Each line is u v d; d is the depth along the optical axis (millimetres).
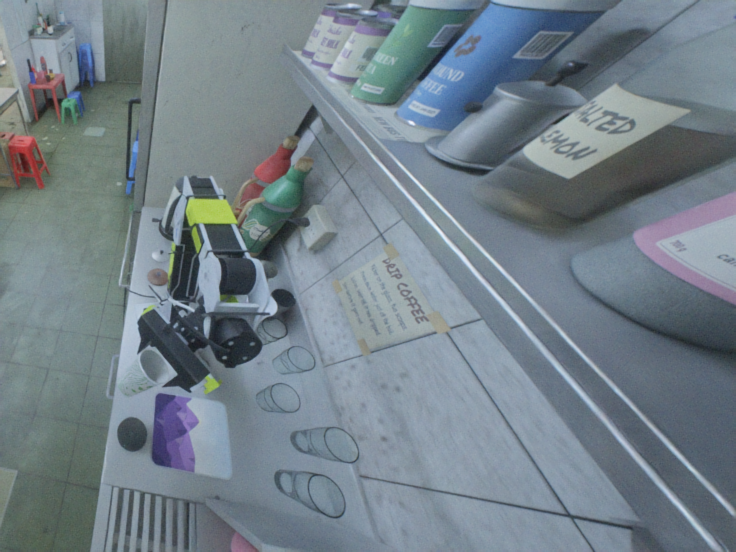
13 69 3125
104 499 531
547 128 311
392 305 468
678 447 123
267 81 711
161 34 663
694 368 157
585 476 256
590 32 289
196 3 606
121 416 623
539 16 253
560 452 272
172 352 305
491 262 196
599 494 247
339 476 517
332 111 400
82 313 1769
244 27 628
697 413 142
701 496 116
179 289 567
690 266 154
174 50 685
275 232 817
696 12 232
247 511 470
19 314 1771
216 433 596
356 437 505
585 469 256
